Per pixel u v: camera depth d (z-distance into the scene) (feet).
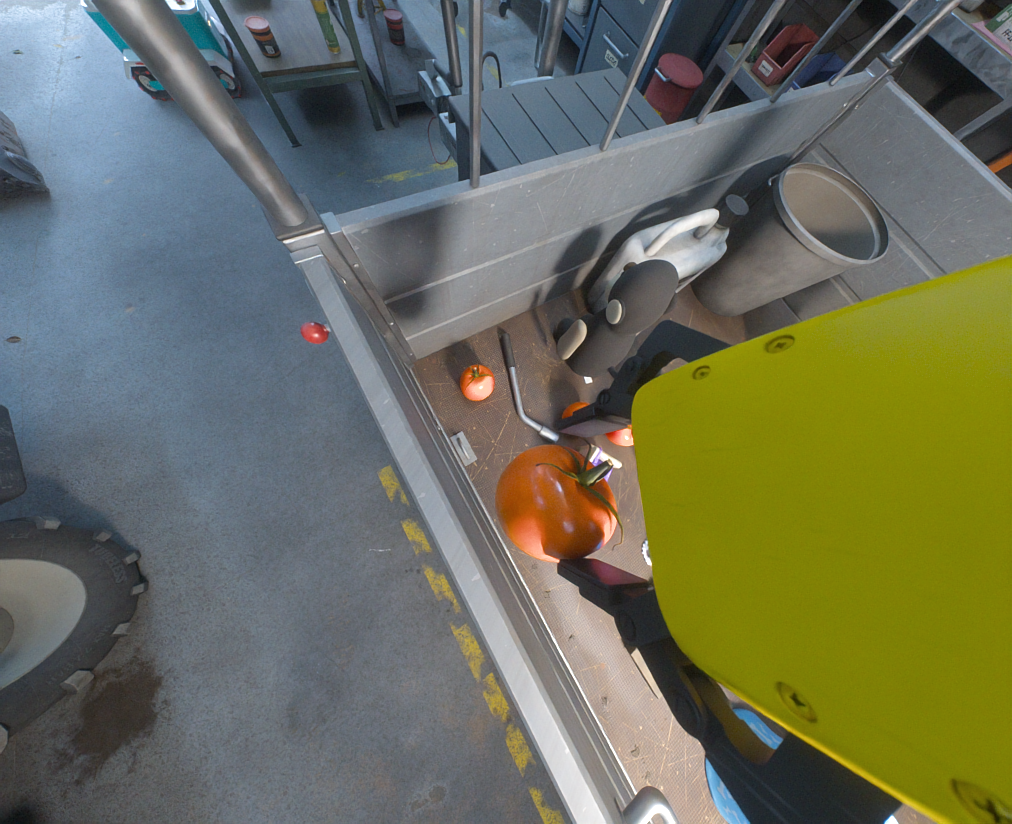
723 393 0.222
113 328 3.140
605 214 1.386
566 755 0.510
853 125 1.725
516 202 0.983
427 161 4.571
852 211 1.755
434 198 0.821
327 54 3.778
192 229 3.606
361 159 4.362
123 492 2.754
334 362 3.435
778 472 0.174
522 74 5.609
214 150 3.979
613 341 1.382
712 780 1.374
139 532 2.690
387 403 0.631
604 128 1.679
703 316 2.245
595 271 1.999
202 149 3.952
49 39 4.039
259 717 2.476
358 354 0.651
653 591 0.269
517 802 2.599
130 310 3.220
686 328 0.320
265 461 3.025
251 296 3.492
